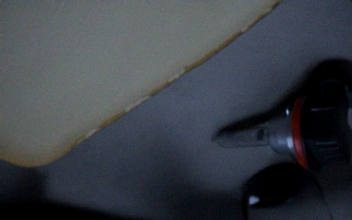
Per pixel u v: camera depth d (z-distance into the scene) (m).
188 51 0.236
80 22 0.207
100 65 0.220
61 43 0.208
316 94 0.301
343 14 0.280
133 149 0.311
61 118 0.224
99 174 0.318
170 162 0.323
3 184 0.309
